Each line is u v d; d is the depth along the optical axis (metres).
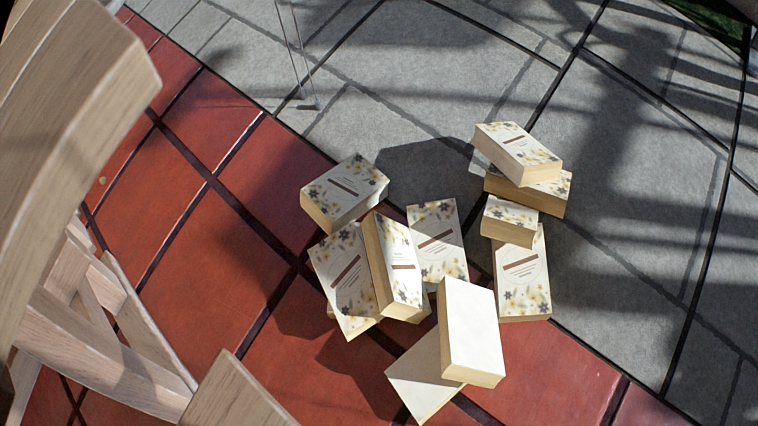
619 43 1.254
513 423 0.836
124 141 1.108
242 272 0.948
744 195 1.052
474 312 0.845
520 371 0.877
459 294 0.856
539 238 0.947
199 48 1.253
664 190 1.049
